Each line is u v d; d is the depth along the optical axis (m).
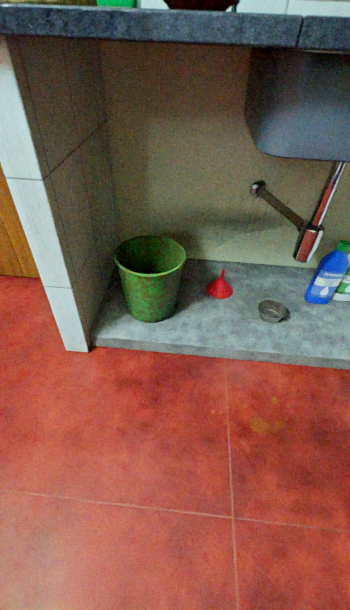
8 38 0.469
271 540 0.669
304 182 1.085
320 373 0.997
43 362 0.994
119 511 0.700
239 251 1.313
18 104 0.521
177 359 1.020
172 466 0.774
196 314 1.097
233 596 0.602
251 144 1.014
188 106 0.955
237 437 0.834
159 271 1.123
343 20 0.385
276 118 0.537
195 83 0.912
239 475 0.764
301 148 0.557
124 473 0.759
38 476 0.748
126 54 0.878
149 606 0.588
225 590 0.608
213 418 0.872
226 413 0.884
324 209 0.818
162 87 0.926
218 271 1.292
